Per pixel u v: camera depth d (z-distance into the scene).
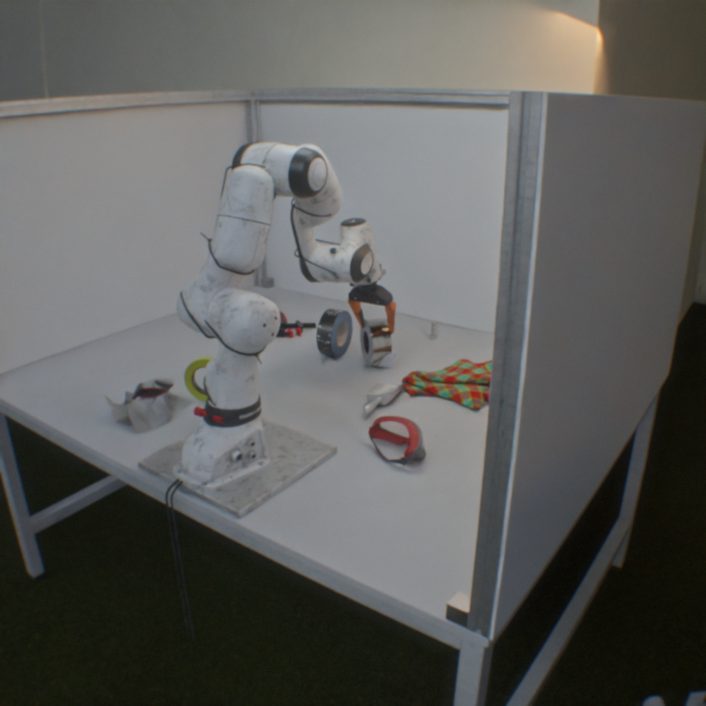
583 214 0.911
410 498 1.383
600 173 0.942
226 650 1.908
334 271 1.724
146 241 2.319
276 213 2.687
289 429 1.660
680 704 1.681
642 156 1.141
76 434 1.621
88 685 1.755
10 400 1.793
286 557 1.261
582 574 2.215
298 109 2.469
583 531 2.440
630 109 1.018
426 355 2.110
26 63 3.396
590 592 1.821
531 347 0.842
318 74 2.416
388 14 2.185
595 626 1.984
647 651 1.874
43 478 2.753
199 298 1.359
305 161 1.342
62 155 1.975
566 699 1.728
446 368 1.957
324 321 2.030
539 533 1.087
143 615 2.030
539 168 0.750
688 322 4.643
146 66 2.906
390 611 1.139
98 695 1.725
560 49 1.912
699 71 3.496
